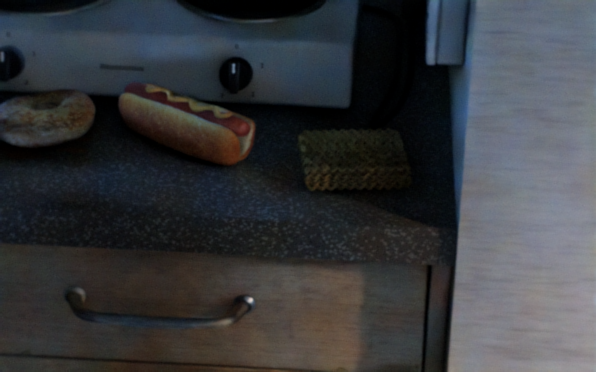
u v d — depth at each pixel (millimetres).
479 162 1351
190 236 1415
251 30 1607
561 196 1360
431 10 1385
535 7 1285
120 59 1599
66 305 1505
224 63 1579
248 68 1577
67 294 1499
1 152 1515
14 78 1614
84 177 1471
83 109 1531
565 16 1287
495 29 1296
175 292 1490
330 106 1596
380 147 1483
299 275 1472
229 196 1442
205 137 1476
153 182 1464
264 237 1411
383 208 1426
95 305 1502
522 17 1290
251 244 1415
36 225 1421
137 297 1495
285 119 1594
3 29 1602
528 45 1300
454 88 1583
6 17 1626
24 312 1512
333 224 1400
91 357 1530
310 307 1487
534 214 1370
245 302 1482
